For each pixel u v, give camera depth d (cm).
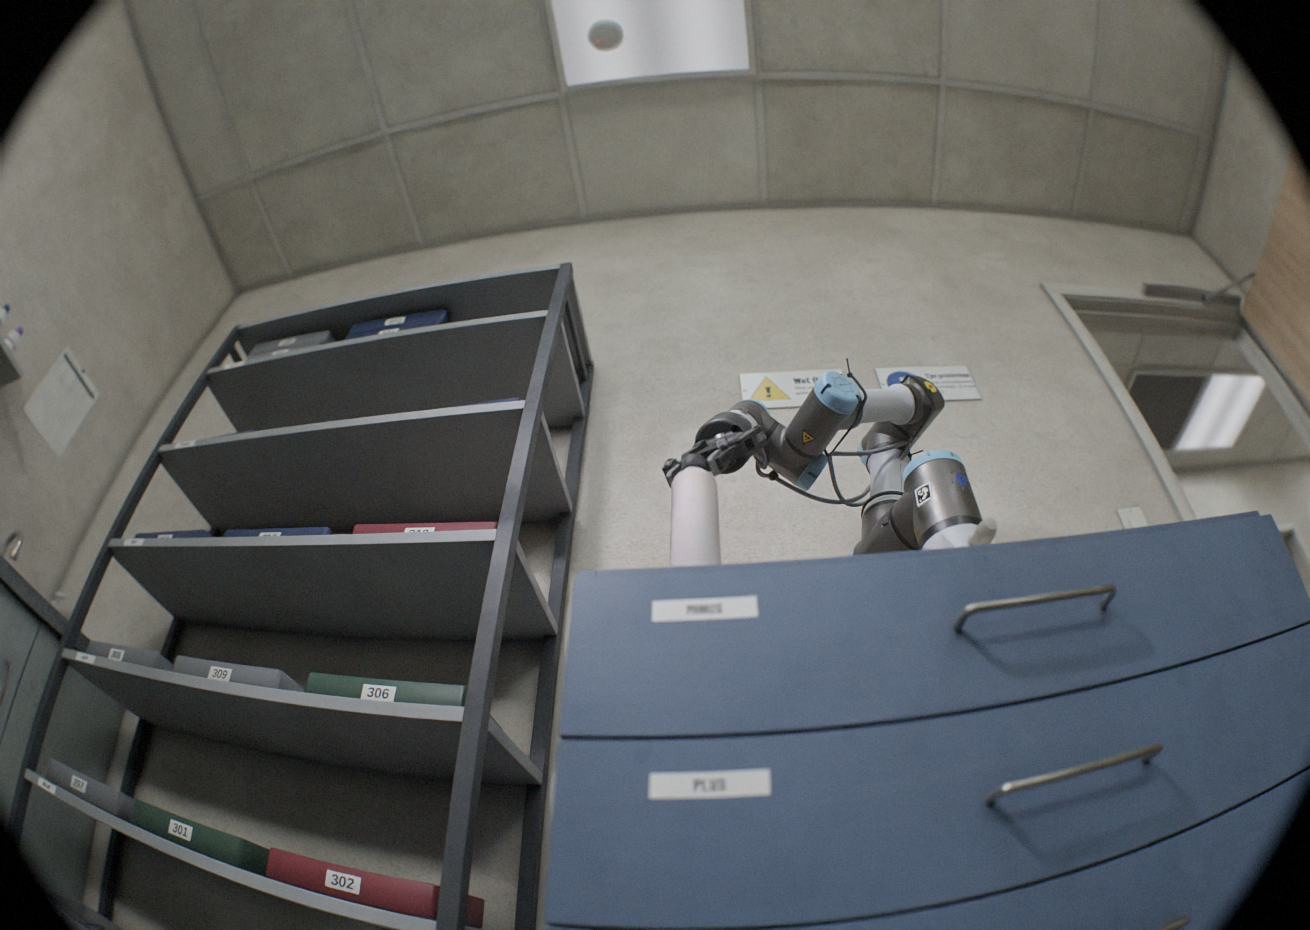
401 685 77.3
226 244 209.7
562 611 110.9
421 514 125.7
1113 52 138.2
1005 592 52.0
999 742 43.3
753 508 122.8
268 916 76.5
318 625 110.5
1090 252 175.0
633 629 55.1
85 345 144.4
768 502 123.3
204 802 90.5
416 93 172.8
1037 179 182.7
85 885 74.3
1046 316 152.9
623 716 49.9
